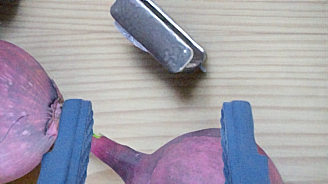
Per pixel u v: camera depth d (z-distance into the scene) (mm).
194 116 342
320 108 323
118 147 311
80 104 268
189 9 343
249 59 334
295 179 326
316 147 323
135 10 314
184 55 307
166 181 278
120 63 355
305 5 325
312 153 324
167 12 347
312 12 324
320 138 322
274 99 330
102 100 358
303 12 325
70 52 364
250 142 249
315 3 324
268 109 330
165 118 347
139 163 304
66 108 266
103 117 358
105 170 357
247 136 252
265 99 331
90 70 360
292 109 327
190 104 343
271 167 288
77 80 363
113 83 356
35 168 371
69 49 364
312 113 324
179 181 274
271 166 289
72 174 236
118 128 355
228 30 337
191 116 343
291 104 327
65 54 365
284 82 328
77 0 363
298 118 326
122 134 354
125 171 307
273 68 330
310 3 324
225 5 338
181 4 345
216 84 339
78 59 363
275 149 329
